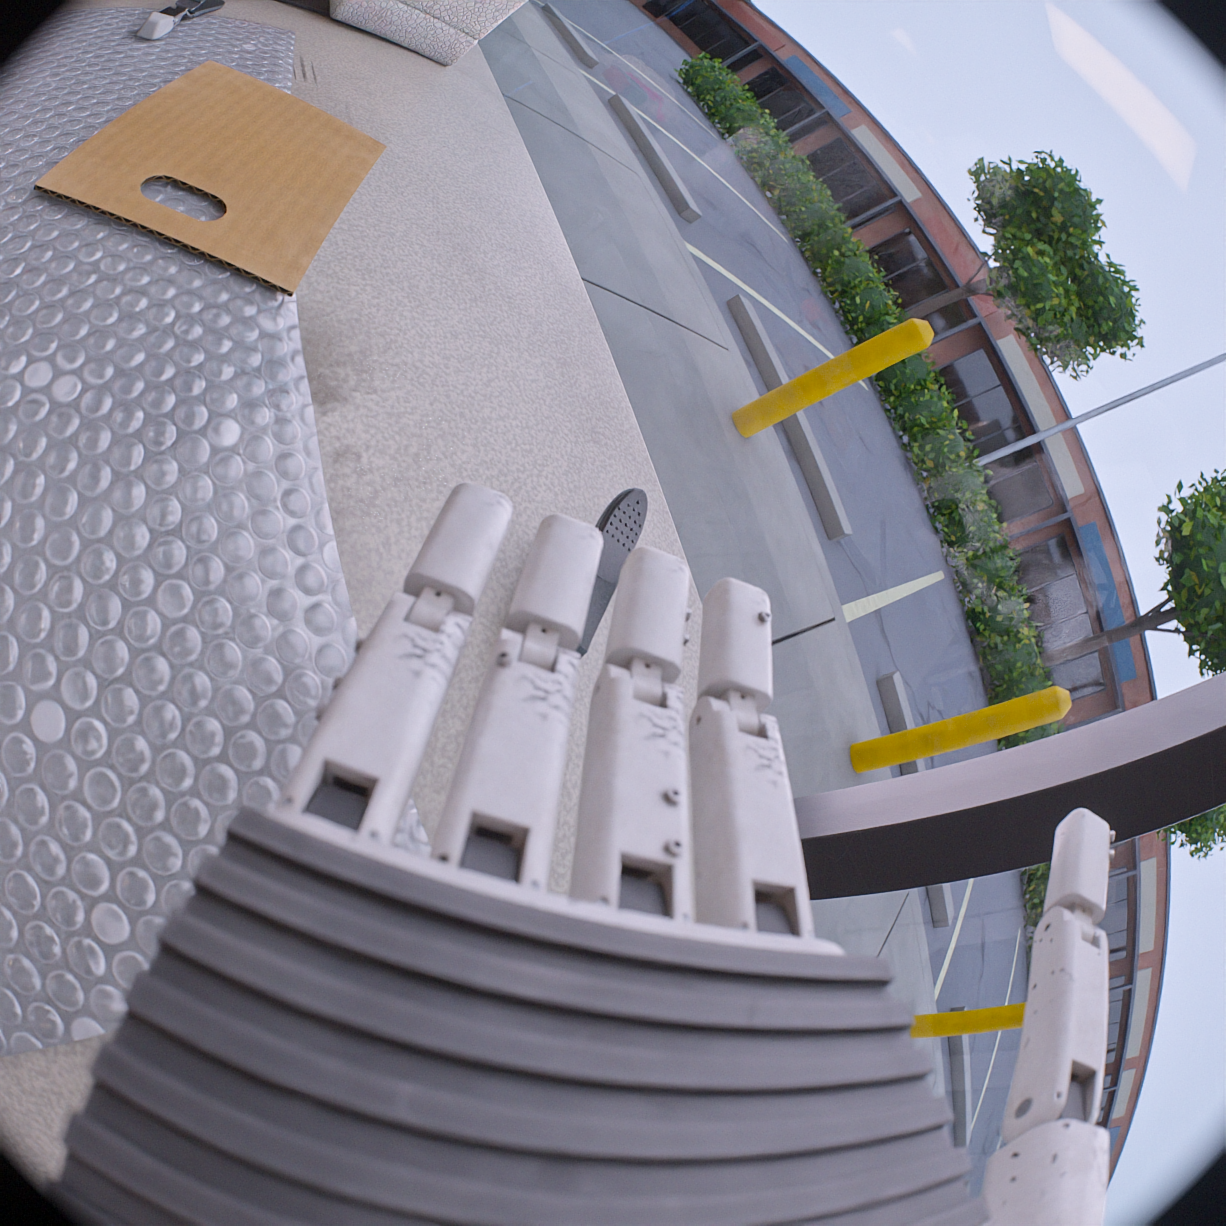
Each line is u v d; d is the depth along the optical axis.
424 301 0.218
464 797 0.073
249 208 0.152
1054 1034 0.057
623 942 0.050
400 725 0.077
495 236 0.272
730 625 0.121
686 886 0.074
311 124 0.185
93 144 0.097
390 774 0.071
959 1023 2.075
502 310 0.255
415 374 0.204
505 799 0.075
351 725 0.074
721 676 0.113
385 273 0.206
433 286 0.225
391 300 0.204
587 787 0.089
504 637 0.102
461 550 0.109
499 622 0.199
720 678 0.113
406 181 0.232
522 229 0.294
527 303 0.272
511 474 0.226
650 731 0.095
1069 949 0.073
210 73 0.141
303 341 0.169
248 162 0.154
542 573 0.112
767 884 0.079
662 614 0.116
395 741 0.075
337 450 0.170
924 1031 2.180
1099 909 0.082
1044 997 0.068
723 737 0.101
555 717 0.090
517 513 0.222
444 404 0.210
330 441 0.169
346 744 0.071
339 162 0.193
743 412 2.577
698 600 0.297
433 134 0.262
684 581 0.125
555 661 0.102
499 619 0.199
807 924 0.074
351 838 0.053
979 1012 2.052
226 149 0.147
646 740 0.093
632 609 0.115
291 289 0.161
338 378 0.177
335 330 0.180
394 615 0.093
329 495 0.164
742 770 0.095
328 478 0.165
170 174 0.126
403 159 0.236
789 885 0.079
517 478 0.228
